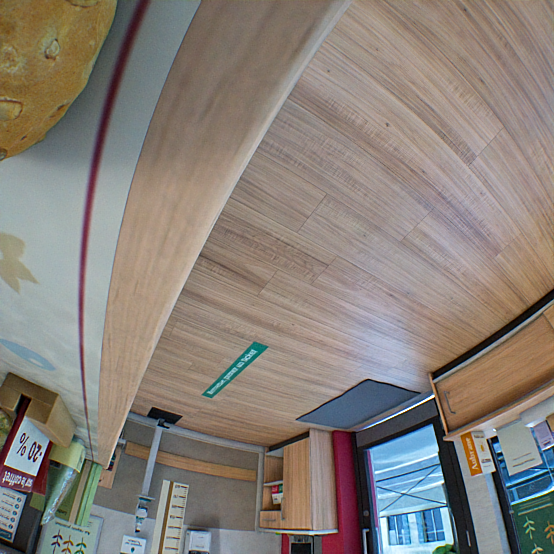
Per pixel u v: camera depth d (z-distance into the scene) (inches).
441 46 22.40
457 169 31.71
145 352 4.66
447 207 35.50
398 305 49.02
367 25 22.00
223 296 48.33
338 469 85.32
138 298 3.68
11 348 5.23
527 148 28.40
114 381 5.68
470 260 41.58
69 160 2.33
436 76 24.65
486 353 54.86
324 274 44.38
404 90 26.14
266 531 81.59
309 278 45.03
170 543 69.01
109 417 7.79
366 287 46.11
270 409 82.47
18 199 2.59
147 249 3.10
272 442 109.69
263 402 78.74
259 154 32.00
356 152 31.40
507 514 42.68
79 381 5.94
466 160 30.76
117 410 7.14
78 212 2.74
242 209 37.04
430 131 28.91
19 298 3.85
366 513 72.84
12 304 3.99
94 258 3.19
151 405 87.29
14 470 5.42
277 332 54.81
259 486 100.72
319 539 73.62
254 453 110.50
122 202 2.68
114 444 11.07
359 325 52.95
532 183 31.57
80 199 2.63
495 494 47.59
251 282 45.92
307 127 29.71
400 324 52.75
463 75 24.07
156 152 2.35
